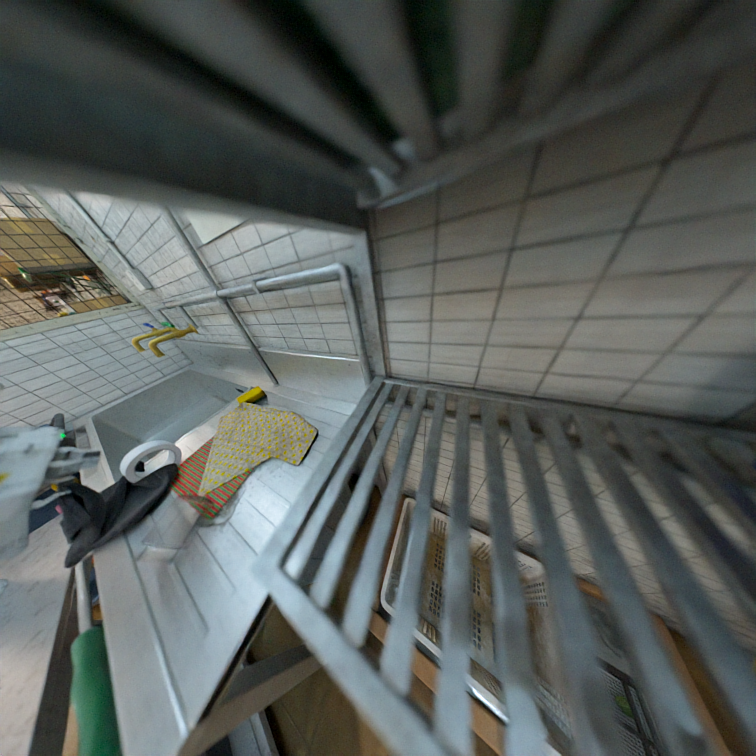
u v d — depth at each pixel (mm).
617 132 155
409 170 203
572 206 188
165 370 1205
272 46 68
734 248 162
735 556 148
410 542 193
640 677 119
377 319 364
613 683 535
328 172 166
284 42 71
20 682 324
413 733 117
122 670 245
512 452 435
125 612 291
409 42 81
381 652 651
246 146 111
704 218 160
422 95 108
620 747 104
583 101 137
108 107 75
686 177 153
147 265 734
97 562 359
